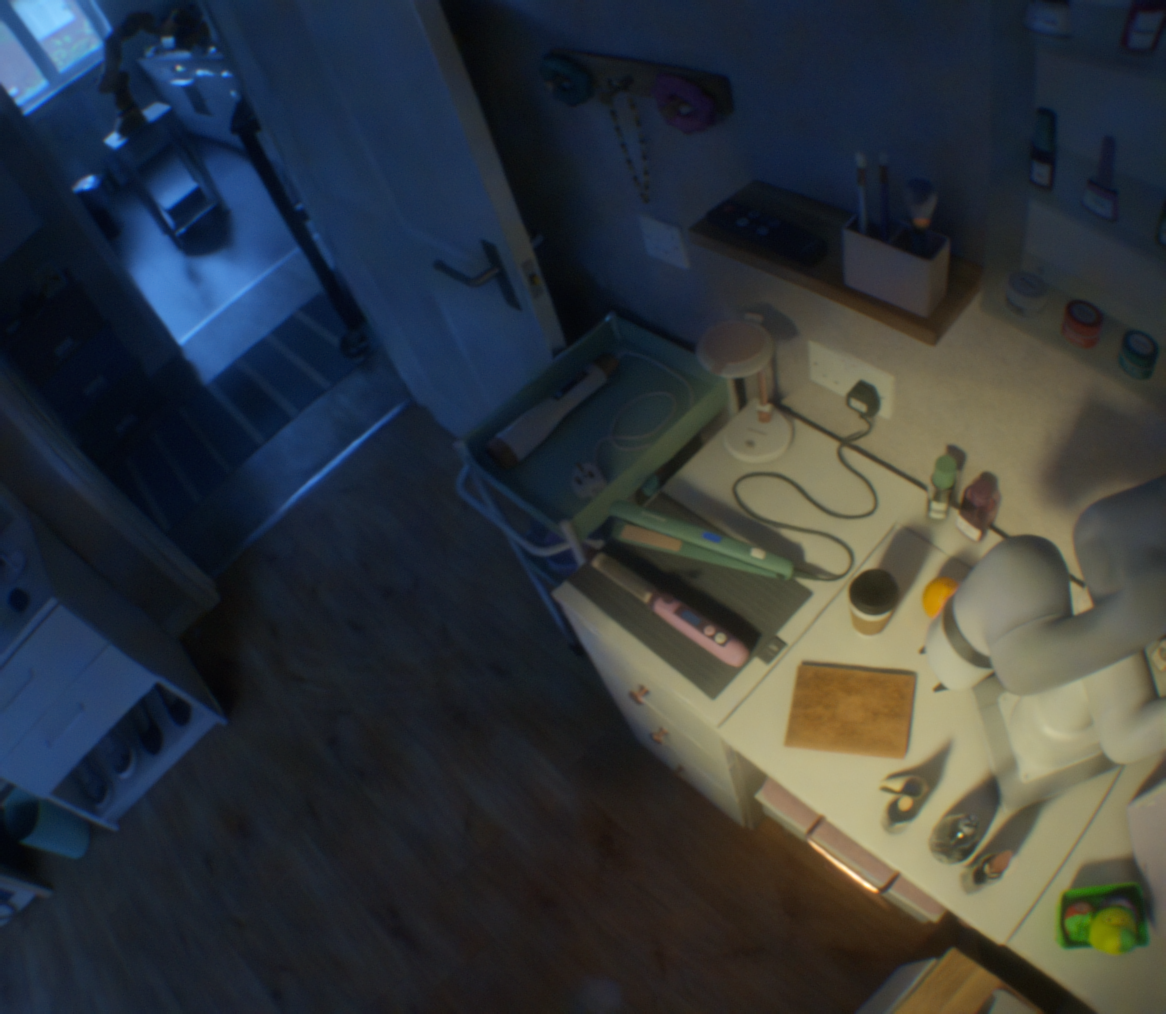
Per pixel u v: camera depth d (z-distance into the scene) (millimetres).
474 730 1930
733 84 868
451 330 1785
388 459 2560
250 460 2747
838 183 871
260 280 3516
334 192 1735
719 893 1554
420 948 1617
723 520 1206
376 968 1602
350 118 1333
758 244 882
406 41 979
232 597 2385
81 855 1924
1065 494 921
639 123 992
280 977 1618
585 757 1821
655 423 1339
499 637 2071
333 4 1035
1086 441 830
